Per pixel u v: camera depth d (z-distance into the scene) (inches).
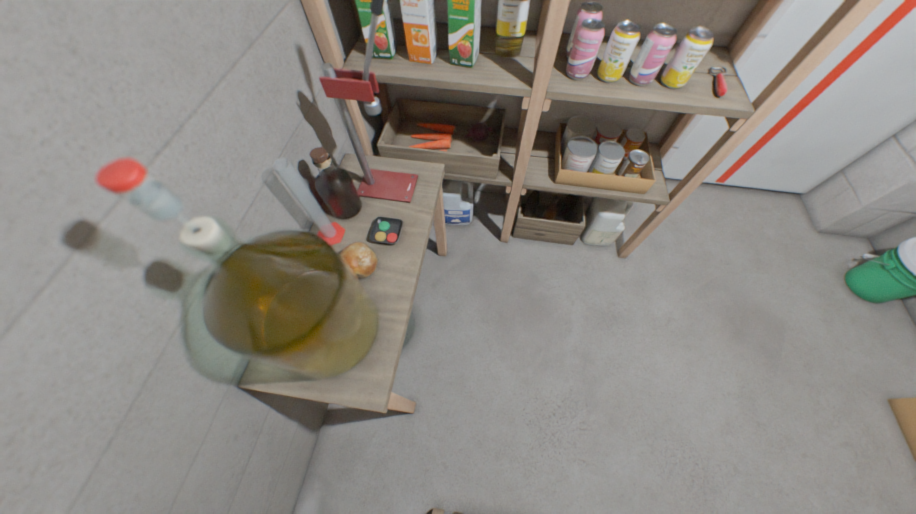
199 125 20.59
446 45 36.02
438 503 40.47
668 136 46.06
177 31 18.46
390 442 43.69
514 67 33.99
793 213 62.75
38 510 15.17
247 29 23.26
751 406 46.01
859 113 48.57
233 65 22.50
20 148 13.03
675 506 40.40
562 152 46.70
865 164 54.08
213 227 14.44
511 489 41.20
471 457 42.88
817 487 41.40
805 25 40.24
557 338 50.67
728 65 34.32
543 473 42.04
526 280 55.56
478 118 48.38
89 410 16.69
